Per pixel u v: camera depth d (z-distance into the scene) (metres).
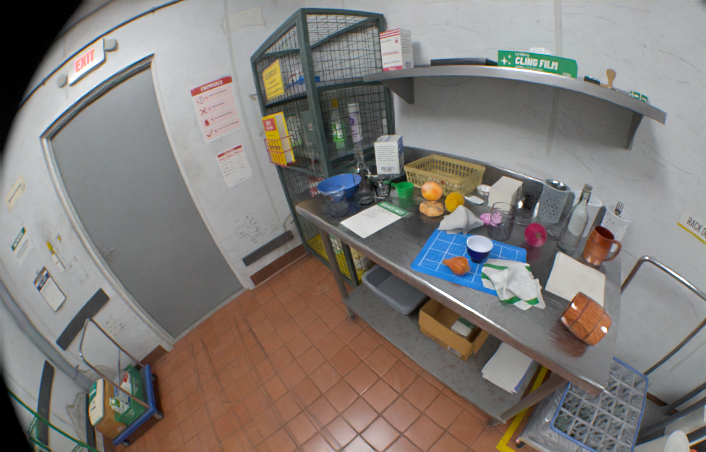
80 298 0.560
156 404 0.948
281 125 1.059
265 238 1.786
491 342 1.135
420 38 0.763
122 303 0.906
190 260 1.403
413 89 0.983
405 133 1.203
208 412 1.016
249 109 1.197
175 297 1.373
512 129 0.795
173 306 1.374
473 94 0.811
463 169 1.045
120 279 0.917
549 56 0.406
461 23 0.605
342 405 1.137
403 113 1.125
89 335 0.633
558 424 0.702
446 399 1.128
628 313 0.745
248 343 1.449
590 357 0.369
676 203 0.401
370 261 1.626
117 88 0.397
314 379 1.260
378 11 0.754
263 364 1.327
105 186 0.637
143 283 1.101
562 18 0.348
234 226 1.528
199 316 1.609
